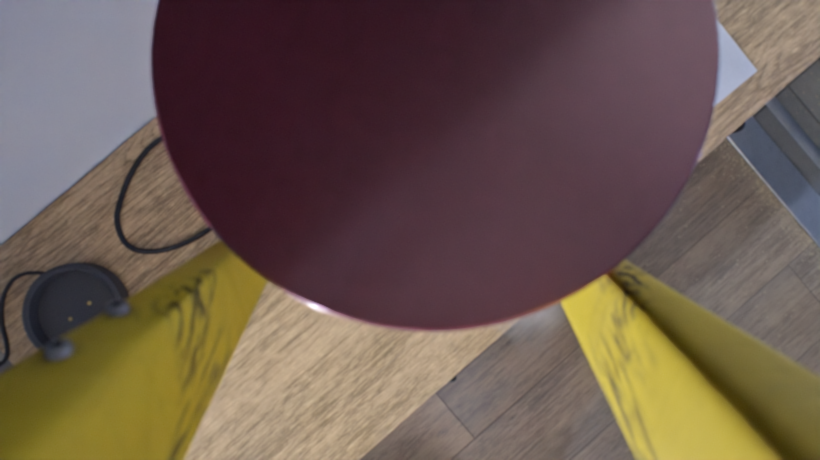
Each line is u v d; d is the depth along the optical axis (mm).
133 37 333
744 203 1088
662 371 56
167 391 56
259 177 75
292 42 77
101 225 431
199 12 78
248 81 77
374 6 77
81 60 316
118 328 55
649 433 59
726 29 453
